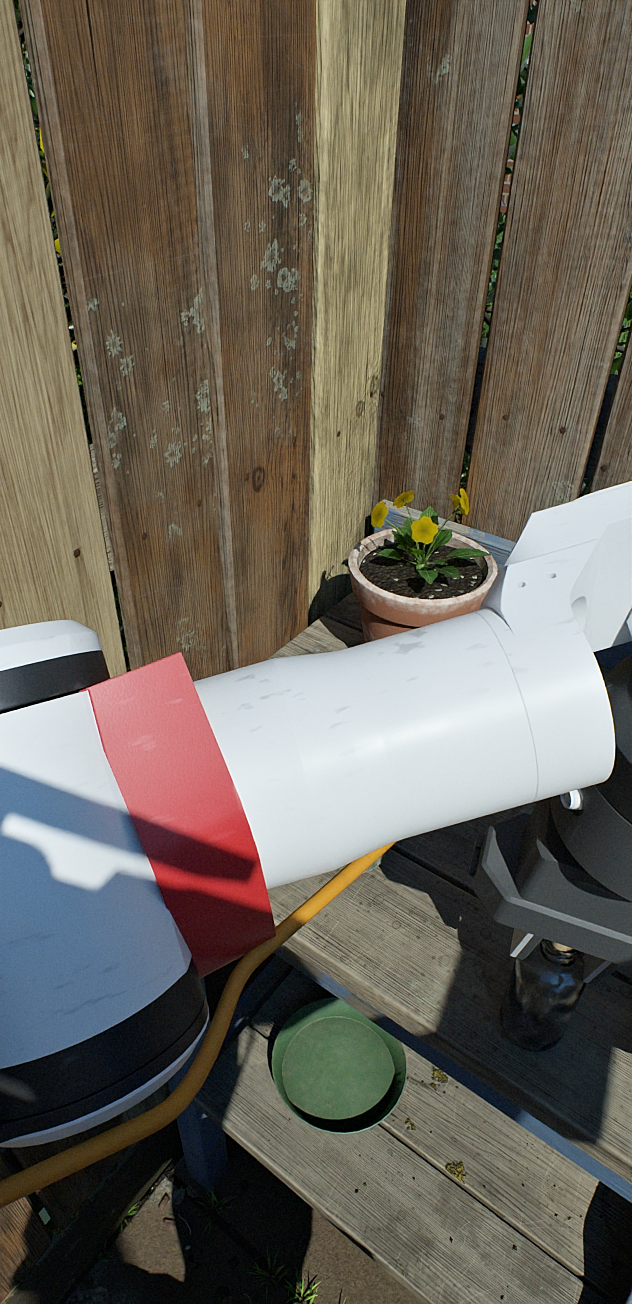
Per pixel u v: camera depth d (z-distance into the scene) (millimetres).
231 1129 883
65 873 202
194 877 226
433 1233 805
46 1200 907
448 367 751
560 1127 460
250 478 686
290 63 542
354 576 682
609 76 564
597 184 602
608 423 688
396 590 679
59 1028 199
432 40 620
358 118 618
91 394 523
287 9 522
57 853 202
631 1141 444
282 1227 1104
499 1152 863
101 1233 1064
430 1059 558
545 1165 853
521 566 255
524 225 648
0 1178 804
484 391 742
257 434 670
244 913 242
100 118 447
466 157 648
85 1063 201
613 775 298
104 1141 204
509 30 586
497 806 247
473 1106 899
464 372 744
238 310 595
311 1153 863
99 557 581
